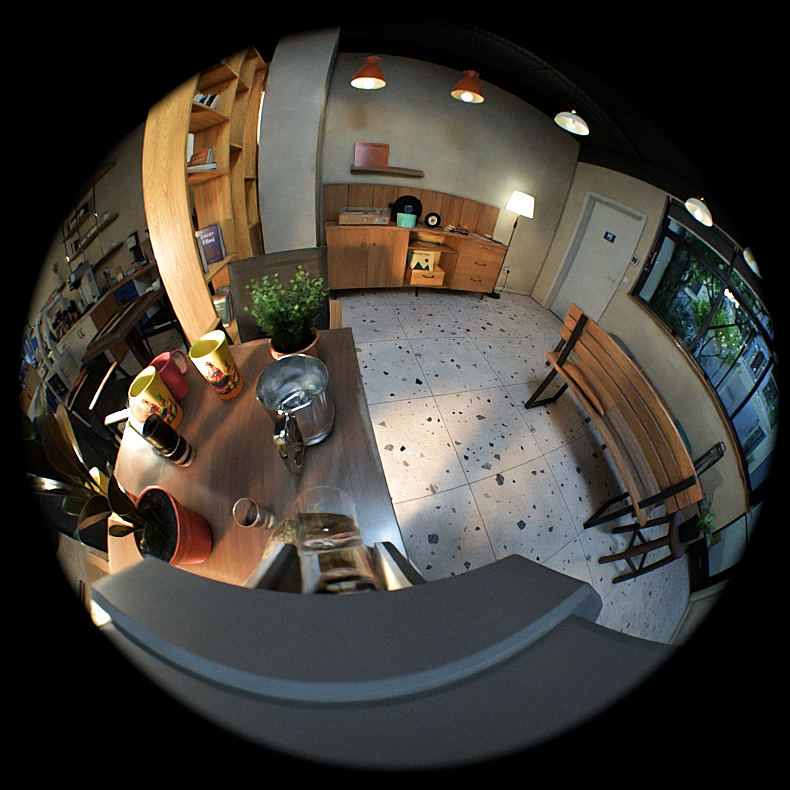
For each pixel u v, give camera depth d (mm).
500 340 1971
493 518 954
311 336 406
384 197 1626
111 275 740
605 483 1082
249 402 378
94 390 646
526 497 1031
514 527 921
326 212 1616
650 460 530
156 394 243
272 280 792
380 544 84
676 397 1015
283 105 374
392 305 2120
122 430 811
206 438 313
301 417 273
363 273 1903
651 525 536
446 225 1989
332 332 539
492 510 982
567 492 1049
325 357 478
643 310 1283
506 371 1683
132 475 208
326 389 294
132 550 116
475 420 1337
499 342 1944
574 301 2368
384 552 74
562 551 810
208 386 386
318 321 961
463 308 2283
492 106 702
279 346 385
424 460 1136
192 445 296
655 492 583
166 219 329
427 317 2043
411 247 1811
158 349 1420
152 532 113
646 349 1358
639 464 708
